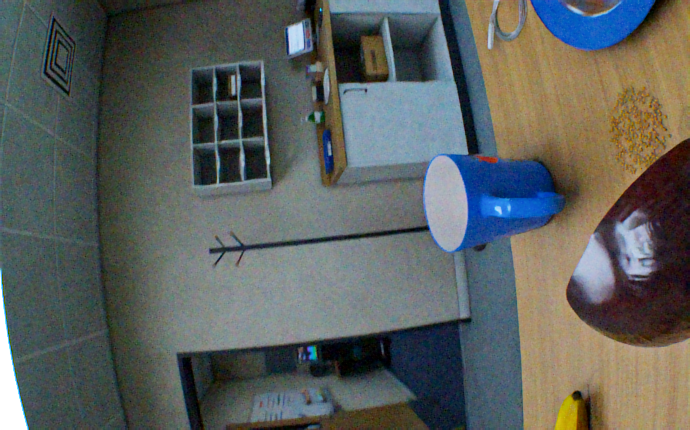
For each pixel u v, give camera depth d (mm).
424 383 4458
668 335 175
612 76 301
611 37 270
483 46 515
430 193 451
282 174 3068
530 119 438
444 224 448
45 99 2023
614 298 181
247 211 3003
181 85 3021
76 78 2457
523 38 423
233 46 3114
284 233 3026
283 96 3130
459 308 3153
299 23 3036
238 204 2998
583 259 196
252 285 2953
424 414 3787
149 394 2741
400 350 5398
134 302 2804
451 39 2854
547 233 430
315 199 3084
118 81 2945
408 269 3131
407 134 2664
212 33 3099
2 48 1495
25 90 1778
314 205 3079
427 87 2721
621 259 173
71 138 2410
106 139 2889
